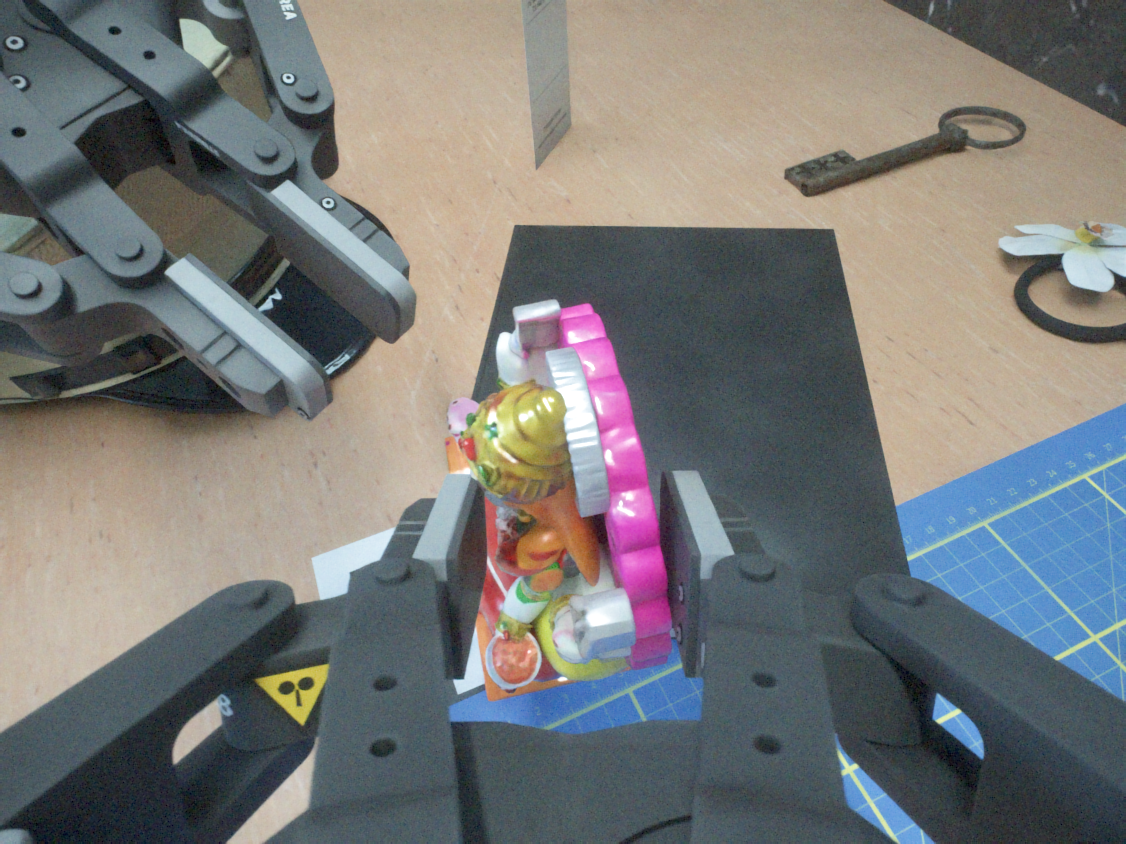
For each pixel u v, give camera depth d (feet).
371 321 0.567
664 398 1.031
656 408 1.020
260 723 0.319
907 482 0.969
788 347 1.082
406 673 0.248
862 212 1.347
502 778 0.230
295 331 1.134
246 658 0.298
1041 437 1.004
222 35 0.605
